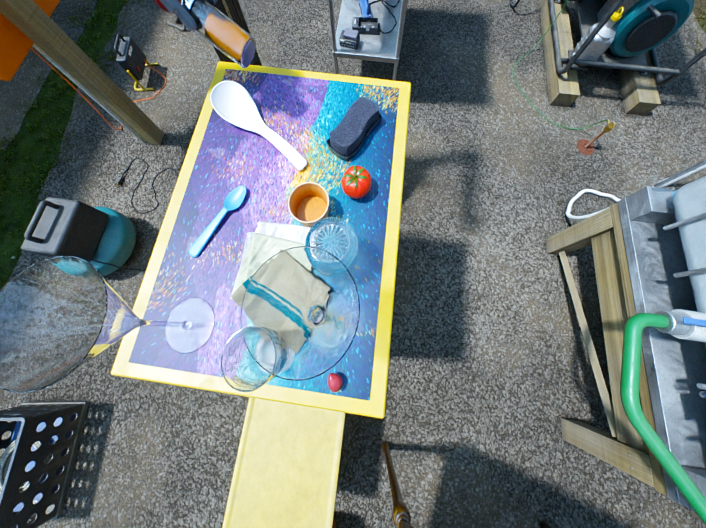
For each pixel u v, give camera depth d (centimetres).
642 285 97.1
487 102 180.2
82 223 123.2
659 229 103.1
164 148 170.2
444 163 167.0
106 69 188.5
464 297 143.8
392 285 45.4
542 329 139.2
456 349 136.4
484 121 175.8
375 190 50.3
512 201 159.7
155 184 163.0
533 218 156.6
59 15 203.5
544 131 173.6
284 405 97.2
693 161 167.3
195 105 179.7
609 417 106.8
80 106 179.5
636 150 169.5
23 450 104.4
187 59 191.0
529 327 139.4
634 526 116.2
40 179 164.3
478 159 167.8
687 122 175.5
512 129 174.1
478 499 118.9
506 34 197.6
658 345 91.3
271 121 54.7
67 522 116.7
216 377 41.4
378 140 53.4
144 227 155.2
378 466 122.4
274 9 205.1
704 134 172.9
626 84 179.0
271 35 197.5
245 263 44.6
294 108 55.6
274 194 50.0
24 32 107.2
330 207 49.3
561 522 116.6
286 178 51.0
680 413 85.6
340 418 95.8
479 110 178.3
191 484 120.5
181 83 184.9
